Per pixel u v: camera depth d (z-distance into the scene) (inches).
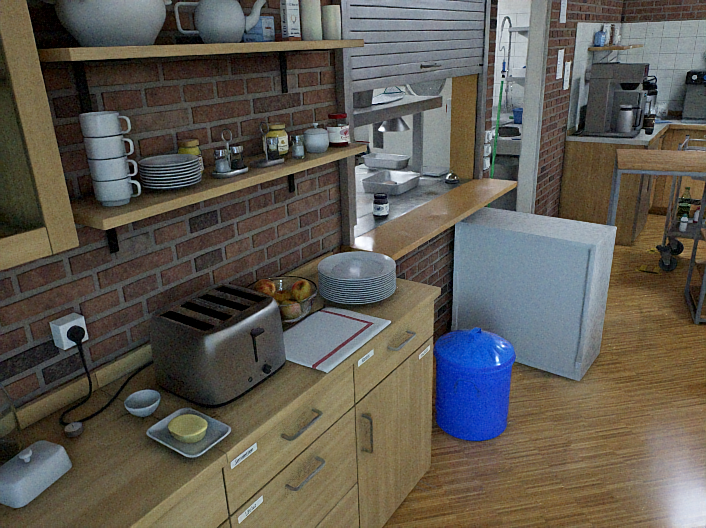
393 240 94.70
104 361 60.79
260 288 72.24
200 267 69.34
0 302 50.91
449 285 133.69
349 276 76.41
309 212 85.24
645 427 104.58
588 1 187.28
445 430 105.23
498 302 126.11
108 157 49.73
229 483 51.74
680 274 169.60
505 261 121.99
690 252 186.10
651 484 91.36
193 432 50.05
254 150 73.40
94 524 42.54
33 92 39.03
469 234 125.41
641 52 230.27
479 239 124.25
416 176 127.06
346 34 82.30
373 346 67.78
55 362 56.23
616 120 188.28
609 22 216.17
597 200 194.44
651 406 110.37
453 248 132.16
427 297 78.04
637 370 122.28
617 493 89.83
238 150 62.06
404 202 116.71
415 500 89.92
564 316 117.50
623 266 176.93
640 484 91.45
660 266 172.41
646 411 108.97
